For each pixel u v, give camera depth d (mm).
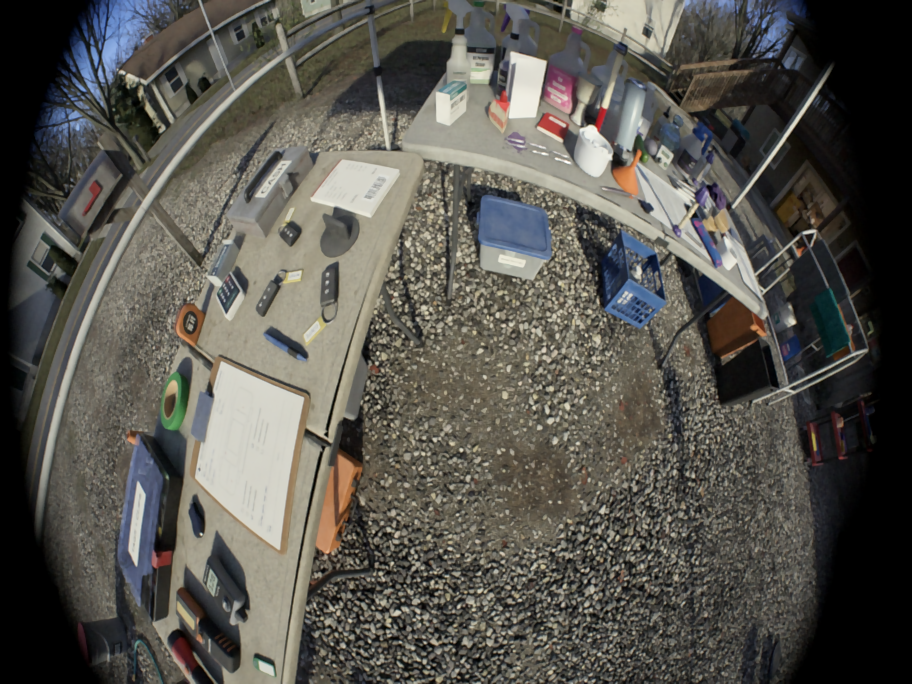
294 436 323
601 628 652
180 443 294
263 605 217
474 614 745
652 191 590
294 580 243
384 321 1248
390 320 1241
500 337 1208
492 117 639
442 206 1554
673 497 843
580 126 702
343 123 2106
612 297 1170
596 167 539
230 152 2311
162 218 959
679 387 1079
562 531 865
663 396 1065
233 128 2766
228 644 162
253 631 194
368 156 584
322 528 768
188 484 268
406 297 1297
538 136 637
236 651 163
